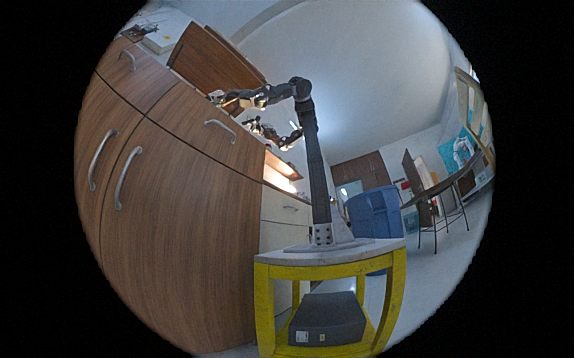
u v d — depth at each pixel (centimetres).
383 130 277.3
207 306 13.1
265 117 161.0
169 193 19.7
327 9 78.3
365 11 61.5
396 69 133.3
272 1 72.3
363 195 105.2
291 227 66.3
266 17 77.4
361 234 96.3
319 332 10.3
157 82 18.7
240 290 22.6
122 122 10.6
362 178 348.0
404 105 196.2
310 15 92.1
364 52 128.7
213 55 58.5
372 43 109.3
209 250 22.5
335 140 325.0
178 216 19.8
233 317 15.2
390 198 90.7
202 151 30.2
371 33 93.9
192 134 28.4
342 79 182.4
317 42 131.0
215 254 23.2
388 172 302.0
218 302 15.9
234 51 77.7
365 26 86.7
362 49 125.1
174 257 14.8
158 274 9.5
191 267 16.8
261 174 48.7
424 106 174.7
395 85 163.2
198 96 32.0
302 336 10.3
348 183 404.4
